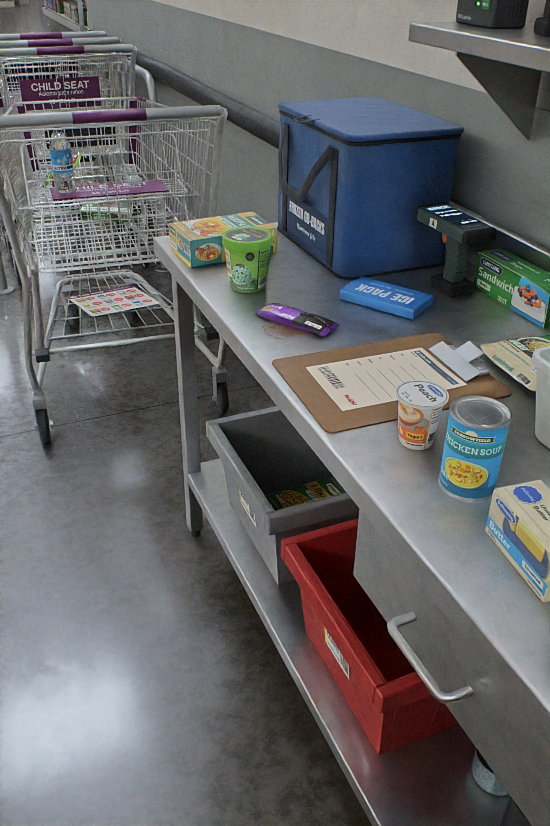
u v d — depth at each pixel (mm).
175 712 1705
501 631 781
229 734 1660
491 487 959
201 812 1509
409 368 1246
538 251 1457
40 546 2156
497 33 1191
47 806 1513
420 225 1574
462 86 1602
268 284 1541
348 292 1463
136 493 2368
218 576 2070
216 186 2360
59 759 1601
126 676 1785
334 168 1493
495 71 1338
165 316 3454
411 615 939
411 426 1032
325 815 1509
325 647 1494
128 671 1797
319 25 2115
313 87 2222
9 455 2526
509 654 756
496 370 1253
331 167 1504
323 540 1514
